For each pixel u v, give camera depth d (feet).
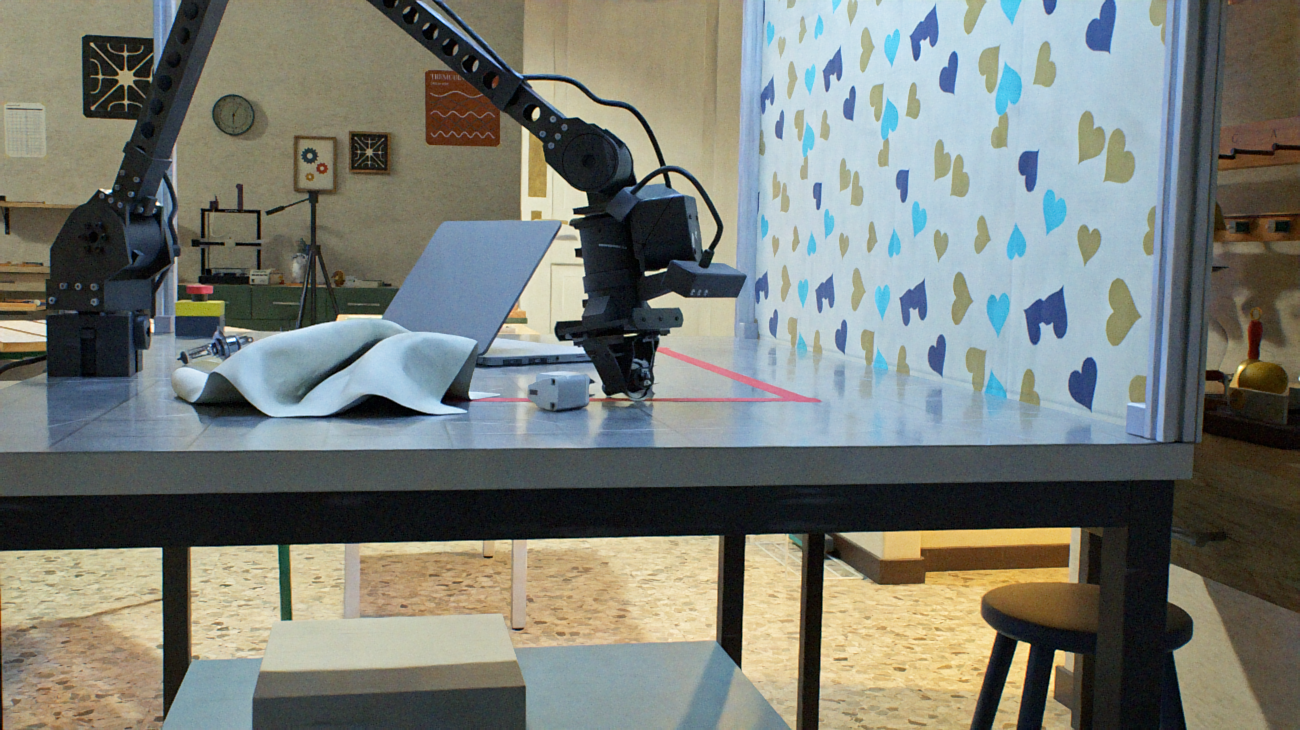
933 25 5.245
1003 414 4.111
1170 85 3.511
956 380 5.017
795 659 10.033
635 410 3.990
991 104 4.743
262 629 10.491
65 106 23.795
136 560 12.670
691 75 16.660
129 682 9.154
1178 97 3.471
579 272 16.581
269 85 24.530
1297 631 6.912
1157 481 3.572
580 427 3.572
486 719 5.959
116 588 11.629
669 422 3.723
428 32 4.388
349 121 24.901
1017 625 5.901
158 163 4.588
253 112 24.383
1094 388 4.050
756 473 3.299
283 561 9.545
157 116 4.538
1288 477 3.735
